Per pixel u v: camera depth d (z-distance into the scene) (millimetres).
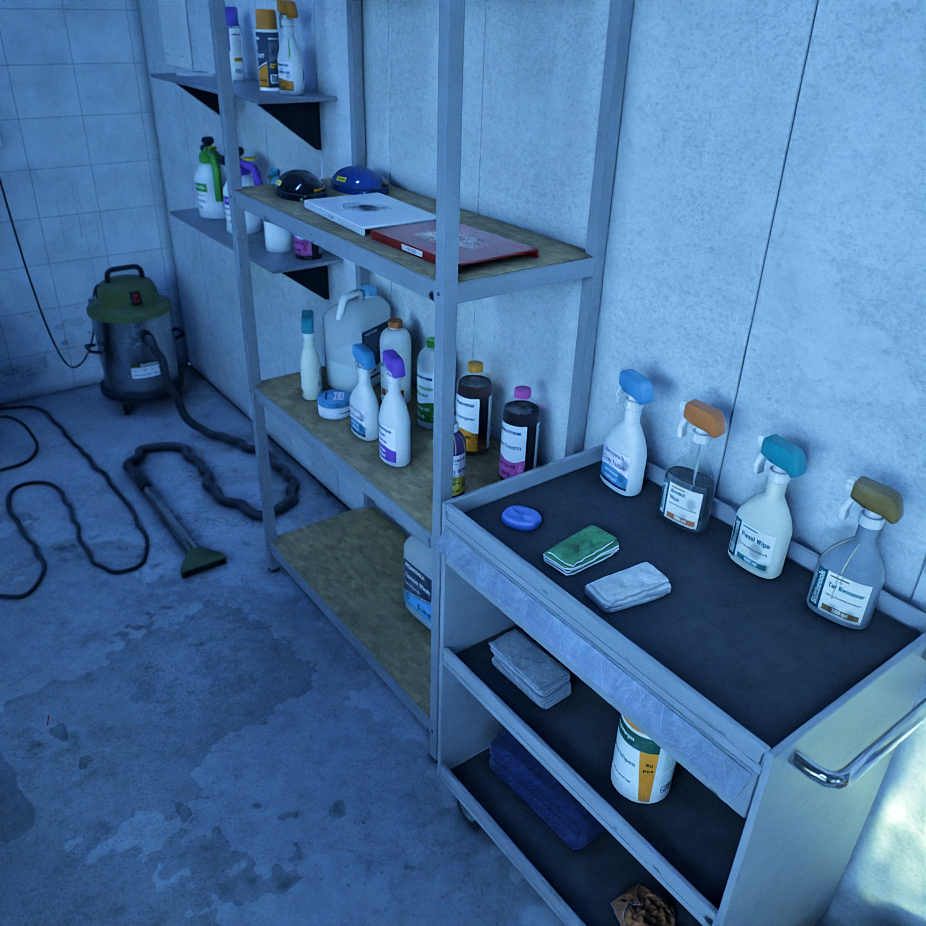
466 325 2136
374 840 1864
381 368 2260
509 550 1391
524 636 1675
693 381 1579
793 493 1463
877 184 1199
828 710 1092
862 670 1203
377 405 2077
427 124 2037
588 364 1776
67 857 1802
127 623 2477
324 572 2530
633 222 1591
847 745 1197
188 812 1913
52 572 2682
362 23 2144
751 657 1221
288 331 3076
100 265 3764
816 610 1309
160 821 1889
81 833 1855
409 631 2306
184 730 2125
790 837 1219
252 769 2025
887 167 1181
